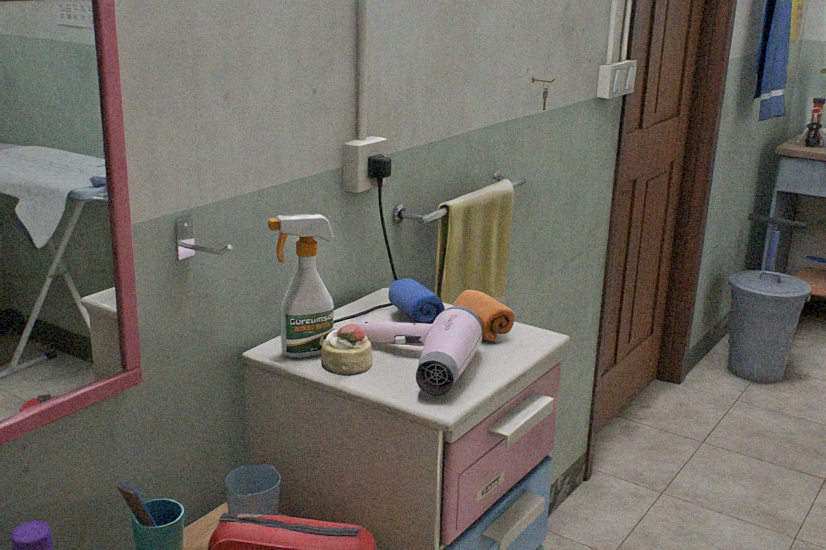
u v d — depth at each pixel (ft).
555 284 8.271
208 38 4.338
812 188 12.962
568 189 8.074
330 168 5.289
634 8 8.369
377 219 5.779
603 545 8.909
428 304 5.203
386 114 5.627
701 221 11.514
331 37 5.059
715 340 13.453
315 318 4.781
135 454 4.506
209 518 4.882
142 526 4.269
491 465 4.718
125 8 3.927
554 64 7.348
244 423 5.132
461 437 4.406
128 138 4.079
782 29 11.572
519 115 7.042
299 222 4.630
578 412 9.425
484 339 5.137
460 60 6.191
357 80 5.325
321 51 5.015
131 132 4.086
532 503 5.081
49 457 4.087
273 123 4.822
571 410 9.250
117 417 4.362
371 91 5.456
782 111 11.869
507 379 4.680
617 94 8.240
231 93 4.532
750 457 10.538
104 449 4.338
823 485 10.030
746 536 9.116
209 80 4.397
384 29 5.435
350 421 4.591
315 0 4.892
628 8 8.213
